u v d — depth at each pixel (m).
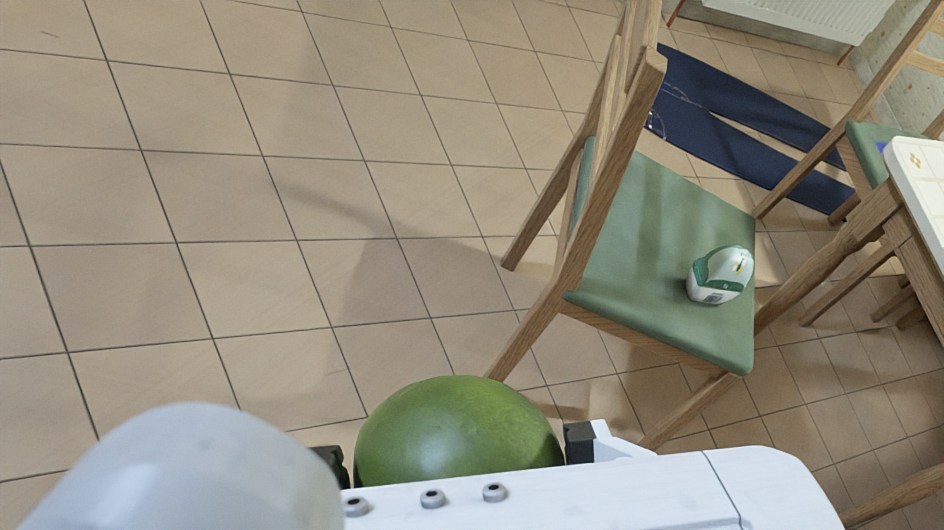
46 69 1.243
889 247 1.898
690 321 1.289
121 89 1.303
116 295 1.185
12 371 1.074
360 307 1.419
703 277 1.254
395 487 0.179
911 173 1.325
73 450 1.083
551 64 1.974
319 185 1.459
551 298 1.184
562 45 2.027
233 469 0.069
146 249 1.235
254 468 0.072
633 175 1.337
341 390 1.342
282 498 0.072
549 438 0.234
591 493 0.180
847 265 2.467
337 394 1.335
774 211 2.333
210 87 1.399
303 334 1.337
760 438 1.931
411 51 1.713
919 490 1.550
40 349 1.102
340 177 1.492
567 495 0.179
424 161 1.625
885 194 1.415
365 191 1.514
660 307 1.258
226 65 1.436
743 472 0.193
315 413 1.301
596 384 1.683
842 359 2.264
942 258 1.303
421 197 1.587
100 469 0.064
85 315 1.151
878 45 2.916
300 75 1.521
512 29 1.934
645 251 1.286
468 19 1.855
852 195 2.392
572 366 1.661
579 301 1.181
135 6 1.370
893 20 2.841
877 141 1.940
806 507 0.179
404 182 1.576
